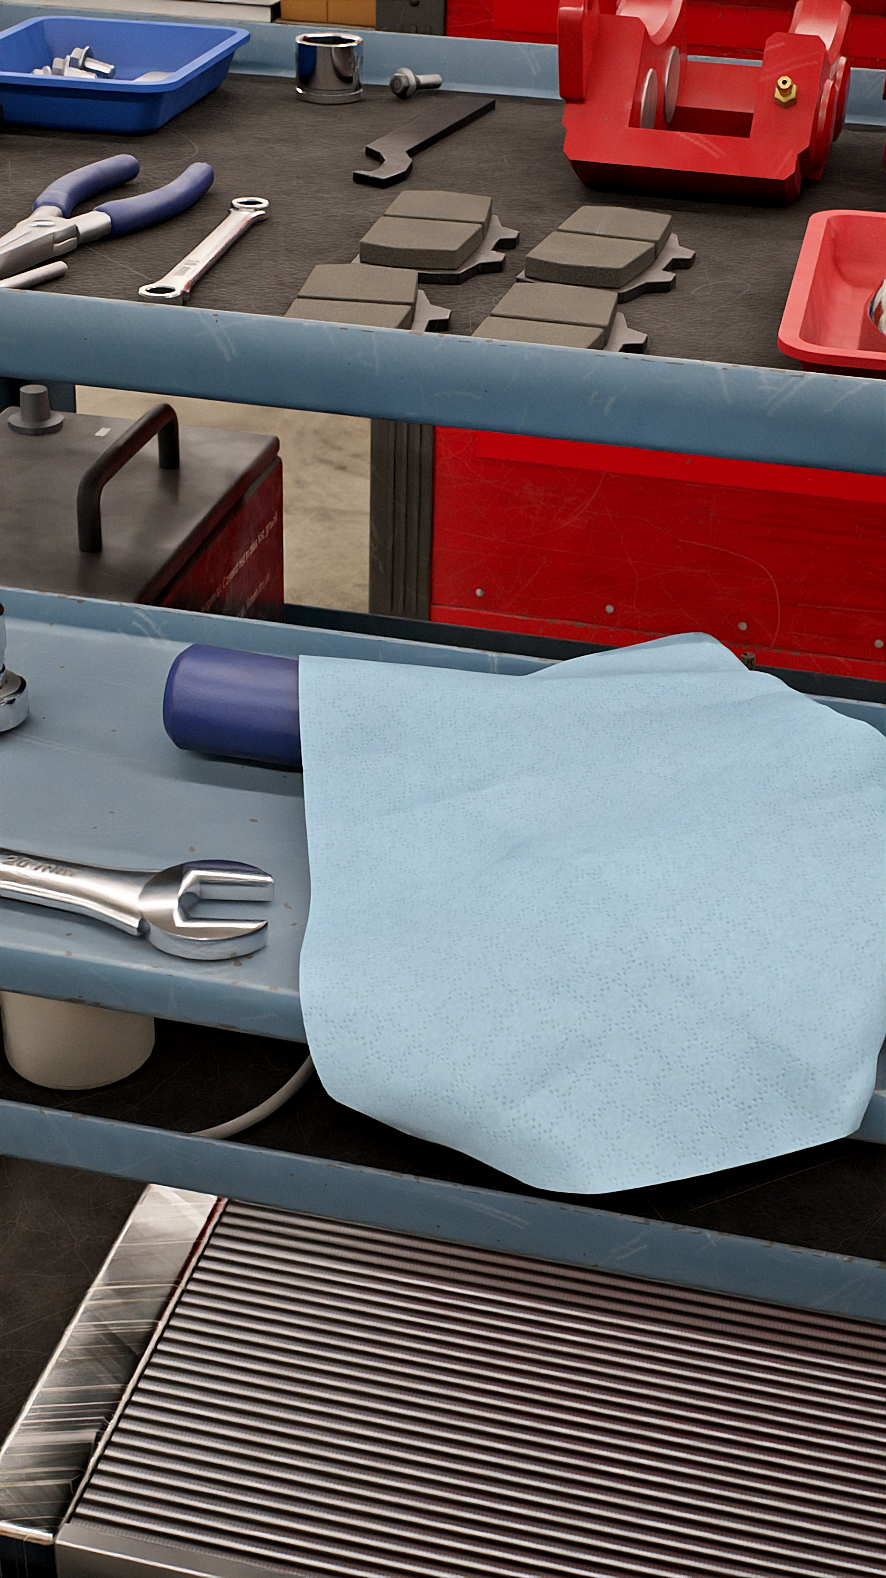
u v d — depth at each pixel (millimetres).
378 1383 1214
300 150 1033
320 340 697
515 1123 529
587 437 692
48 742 695
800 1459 1174
